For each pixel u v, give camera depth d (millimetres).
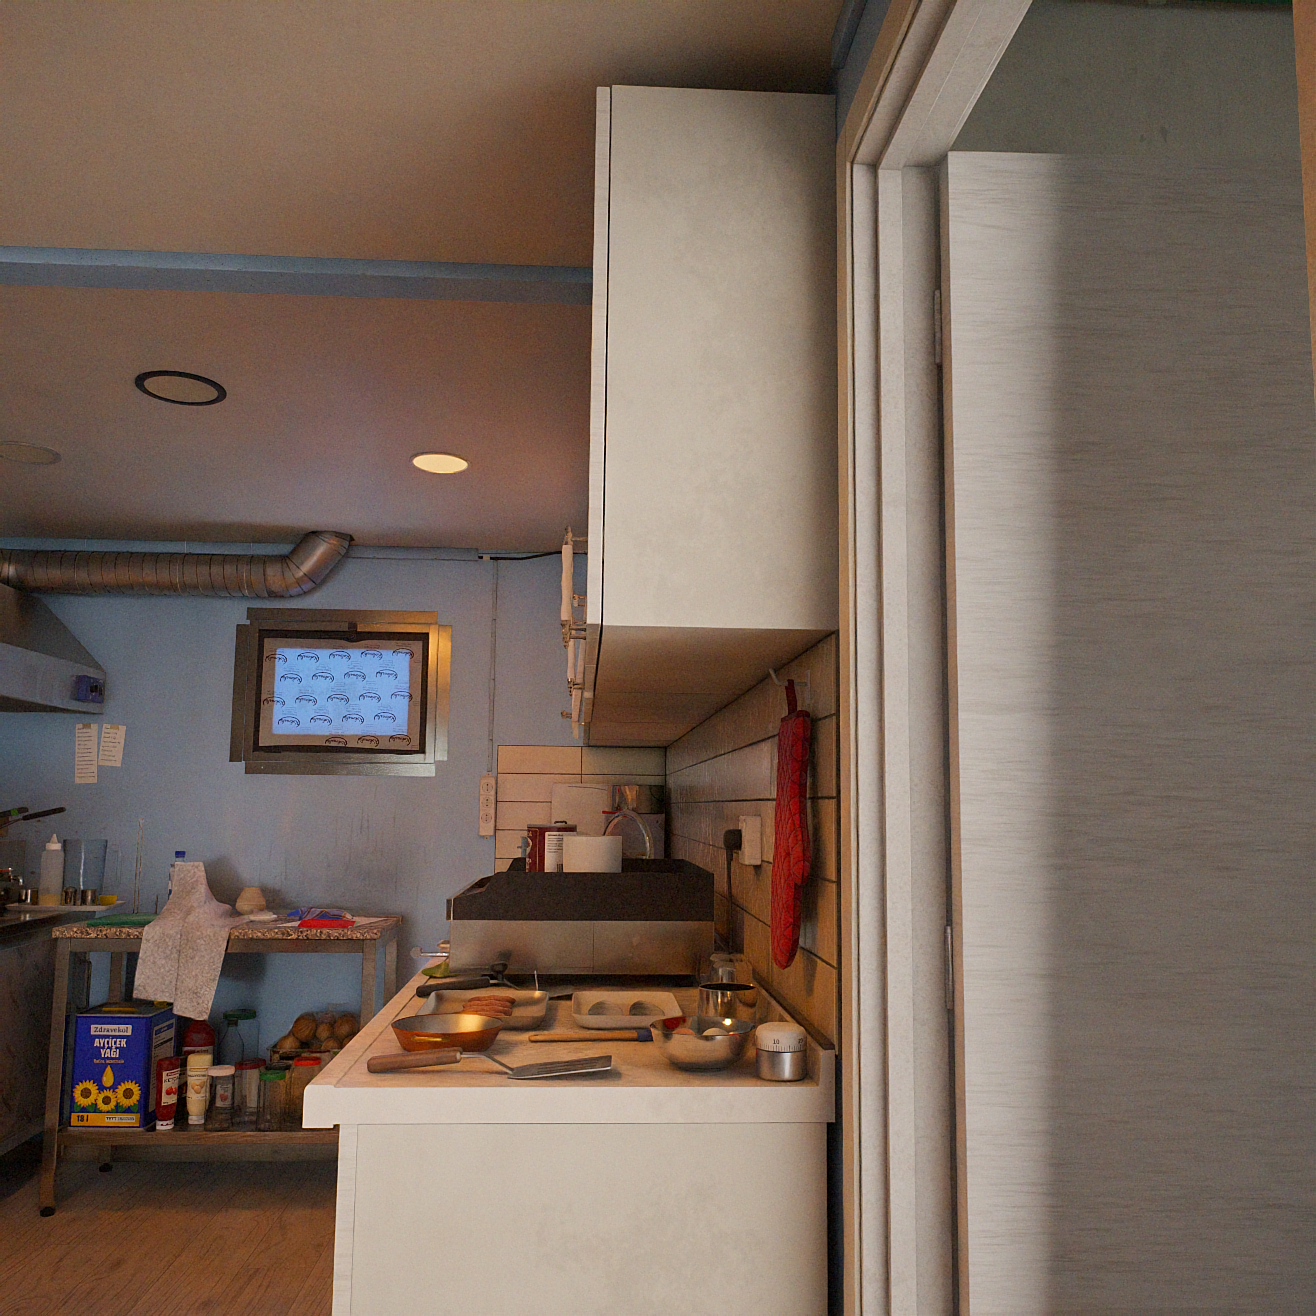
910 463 1422
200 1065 3729
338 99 1686
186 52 1584
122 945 3673
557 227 2051
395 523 4124
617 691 2321
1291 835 1336
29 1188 3829
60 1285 3066
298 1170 4049
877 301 1443
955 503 1372
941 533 1420
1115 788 1338
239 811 4291
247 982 4223
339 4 1485
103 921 3746
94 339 2698
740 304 1527
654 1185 1394
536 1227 1381
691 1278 1384
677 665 1884
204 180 1910
